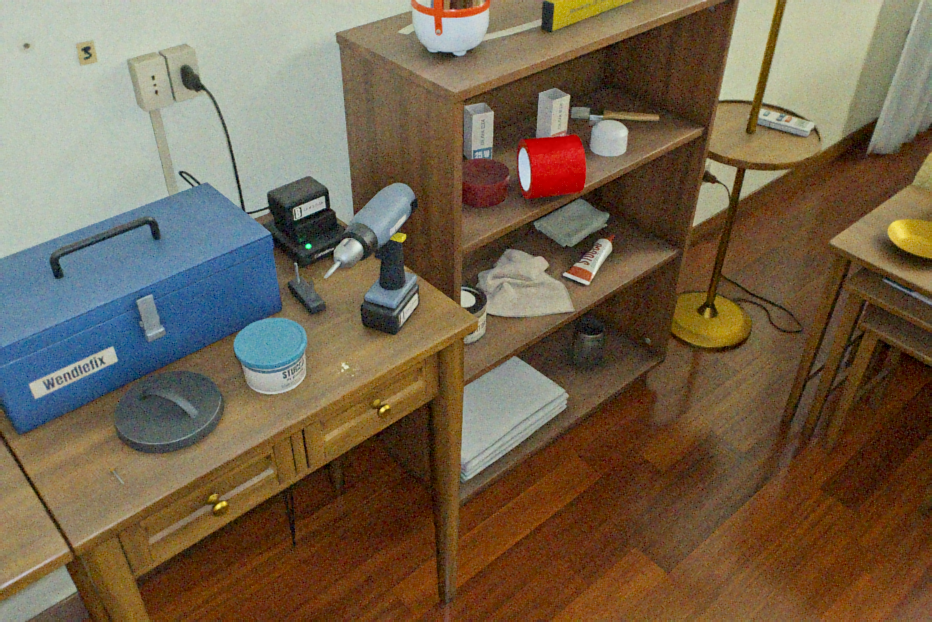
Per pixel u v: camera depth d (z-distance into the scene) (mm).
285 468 1216
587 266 1951
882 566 1856
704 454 2102
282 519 1940
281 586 1806
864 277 1871
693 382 2300
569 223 2072
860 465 2079
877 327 1847
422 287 1371
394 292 1266
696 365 2353
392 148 1470
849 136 3234
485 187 1552
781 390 2279
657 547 1890
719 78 1770
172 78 1289
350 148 1579
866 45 2969
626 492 2008
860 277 1871
